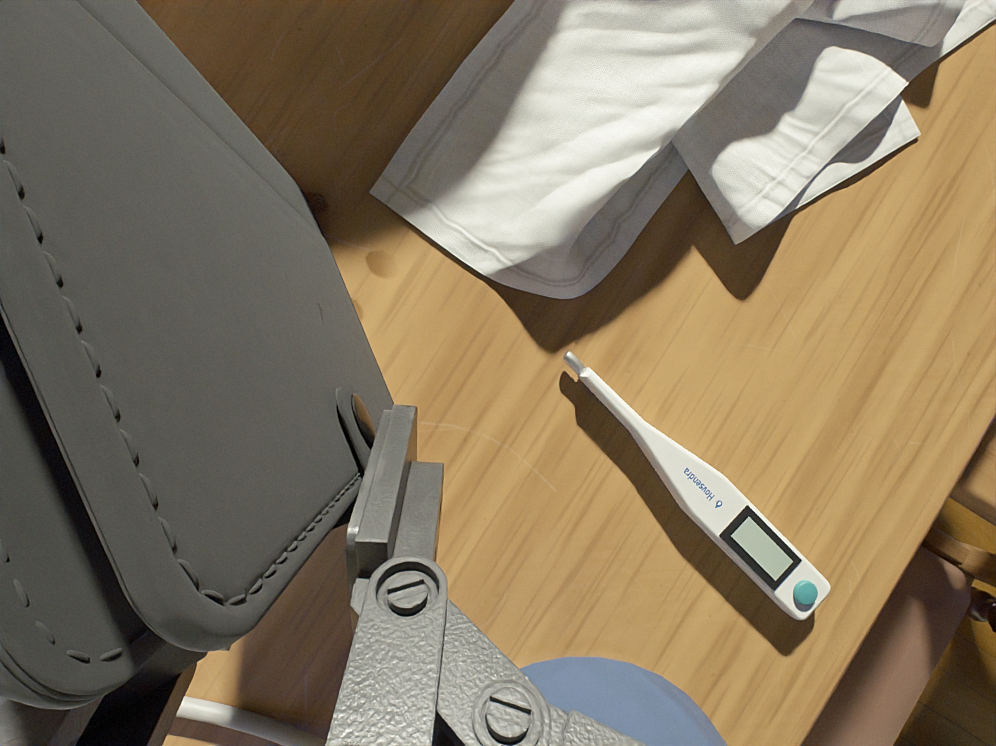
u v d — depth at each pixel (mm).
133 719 76
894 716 485
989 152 199
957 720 969
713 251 190
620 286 187
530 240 170
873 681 480
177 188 67
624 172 161
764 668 193
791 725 195
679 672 190
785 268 192
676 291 189
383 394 163
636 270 187
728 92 182
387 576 78
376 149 179
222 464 51
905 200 196
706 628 191
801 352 193
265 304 83
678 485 179
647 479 189
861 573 196
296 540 62
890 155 196
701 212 189
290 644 178
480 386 183
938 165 197
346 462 93
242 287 76
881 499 197
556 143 169
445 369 182
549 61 172
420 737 58
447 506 182
